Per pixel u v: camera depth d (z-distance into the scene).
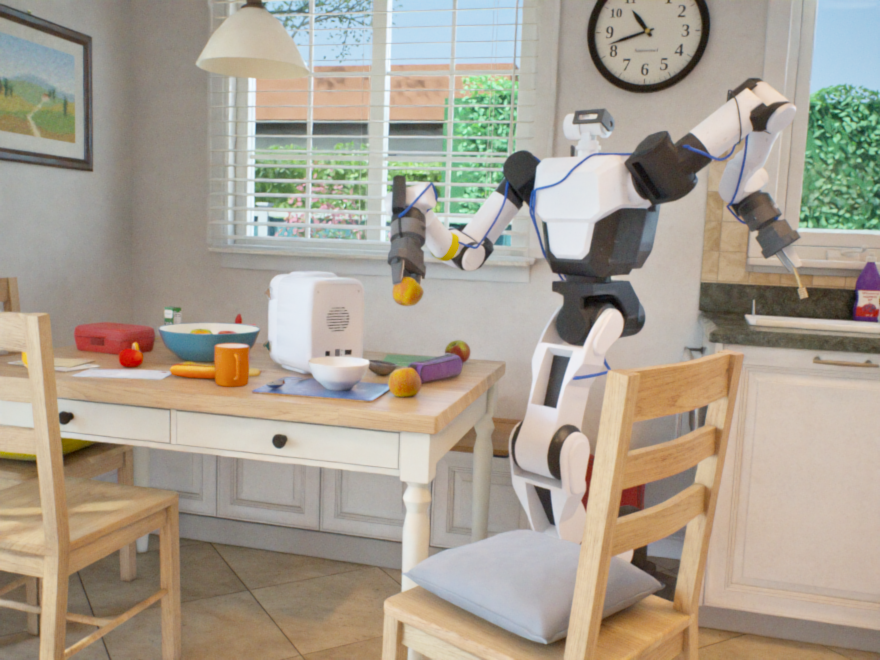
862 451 2.268
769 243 2.171
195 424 1.949
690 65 2.824
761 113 1.933
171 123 3.392
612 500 1.228
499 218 2.284
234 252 3.251
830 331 2.352
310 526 2.927
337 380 1.931
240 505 2.988
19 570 1.792
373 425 1.793
